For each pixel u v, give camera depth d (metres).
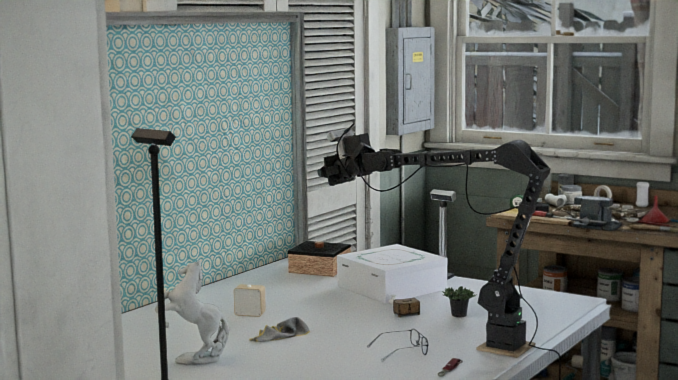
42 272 1.112
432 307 3.140
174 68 3.221
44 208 1.107
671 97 4.295
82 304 1.167
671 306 3.851
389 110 4.606
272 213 3.724
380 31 4.428
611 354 4.317
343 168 2.867
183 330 2.942
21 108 1.069
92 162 1.162
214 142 3.415
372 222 4.469
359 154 2.846
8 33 1.047
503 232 4.201
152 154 2.367
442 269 3.321
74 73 1.128
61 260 1.134
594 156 4.496
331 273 3.530
